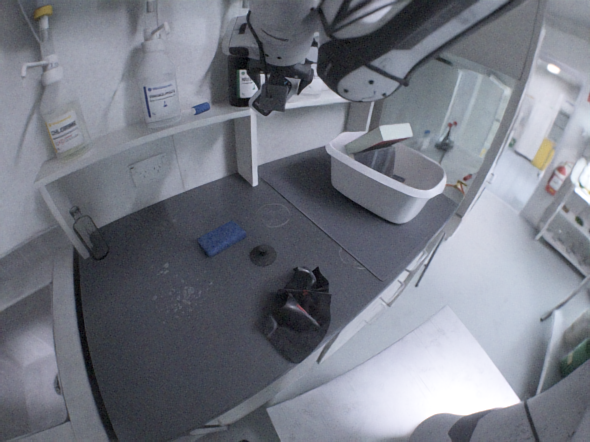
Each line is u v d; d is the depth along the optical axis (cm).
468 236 199.9
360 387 32.9
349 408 30.1
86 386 26.1
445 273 165.0
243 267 52.5
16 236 36.2
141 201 63.5
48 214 42.6
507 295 147.5
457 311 139.2
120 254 50.7
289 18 19.6
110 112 43.5
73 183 45.1
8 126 24.5
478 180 73.0
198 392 31.5
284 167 85.9
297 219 65.9
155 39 34.7
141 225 59.0
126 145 41.7
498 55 47.5
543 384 72.1
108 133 46.1
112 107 43.2
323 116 93.6
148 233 57.1
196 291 46.5
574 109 132.3
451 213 74.6
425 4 10.6
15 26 13.8
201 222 62.1
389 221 67.9
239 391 32.8
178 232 58.5
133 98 45.8
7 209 31.7
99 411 24.0
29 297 35.2
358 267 55.0
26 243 38.2
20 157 30.3
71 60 29.2
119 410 25.2
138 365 32.6
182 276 48.8
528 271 167.1
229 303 45.5
